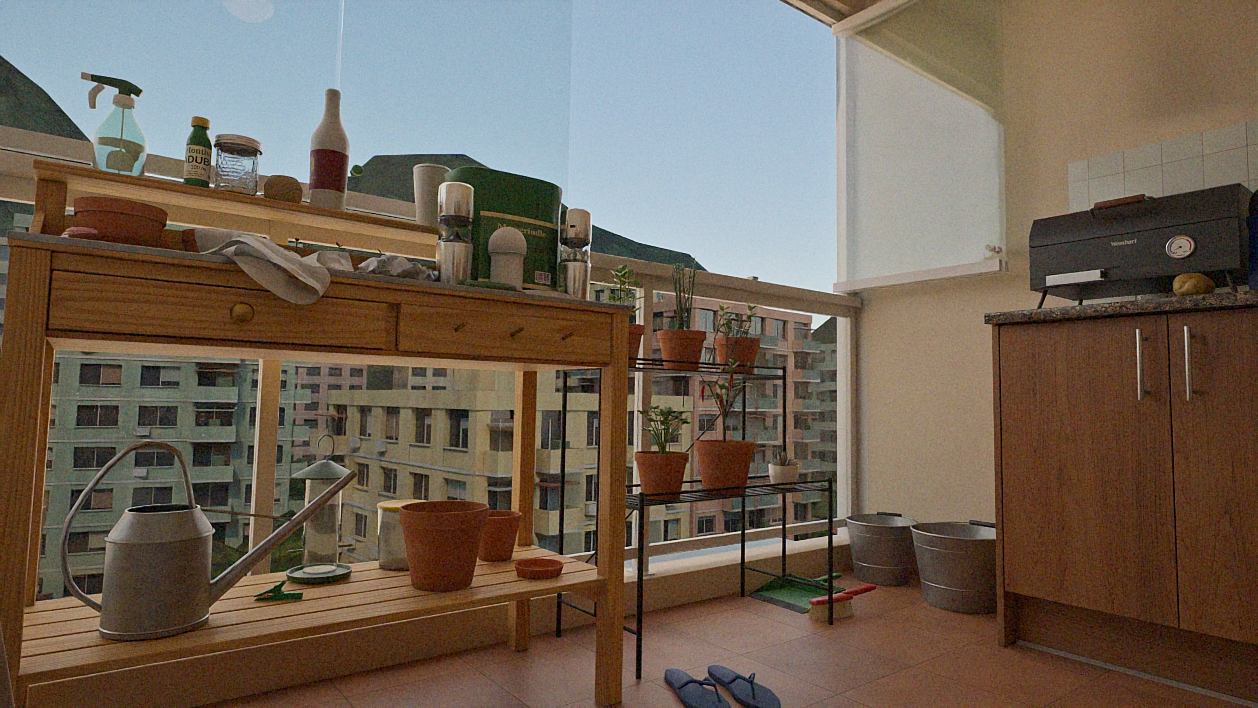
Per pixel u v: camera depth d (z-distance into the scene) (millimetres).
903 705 1542
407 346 1292
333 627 1193
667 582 2253
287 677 1580
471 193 1486
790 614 2196
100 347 1200
